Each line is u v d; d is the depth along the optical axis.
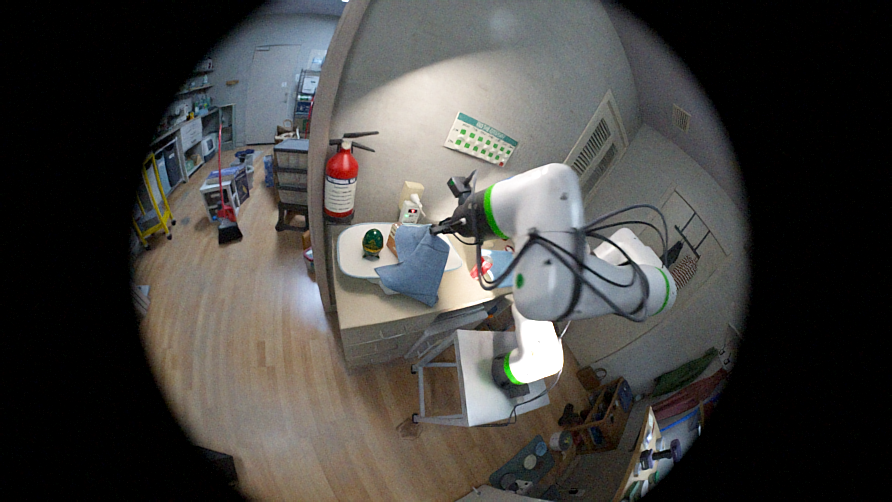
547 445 0.964
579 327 1.766
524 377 0.512
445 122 0.607
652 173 0.992
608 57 0.415
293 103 2.137
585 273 0.195
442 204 0.927
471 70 0.466
